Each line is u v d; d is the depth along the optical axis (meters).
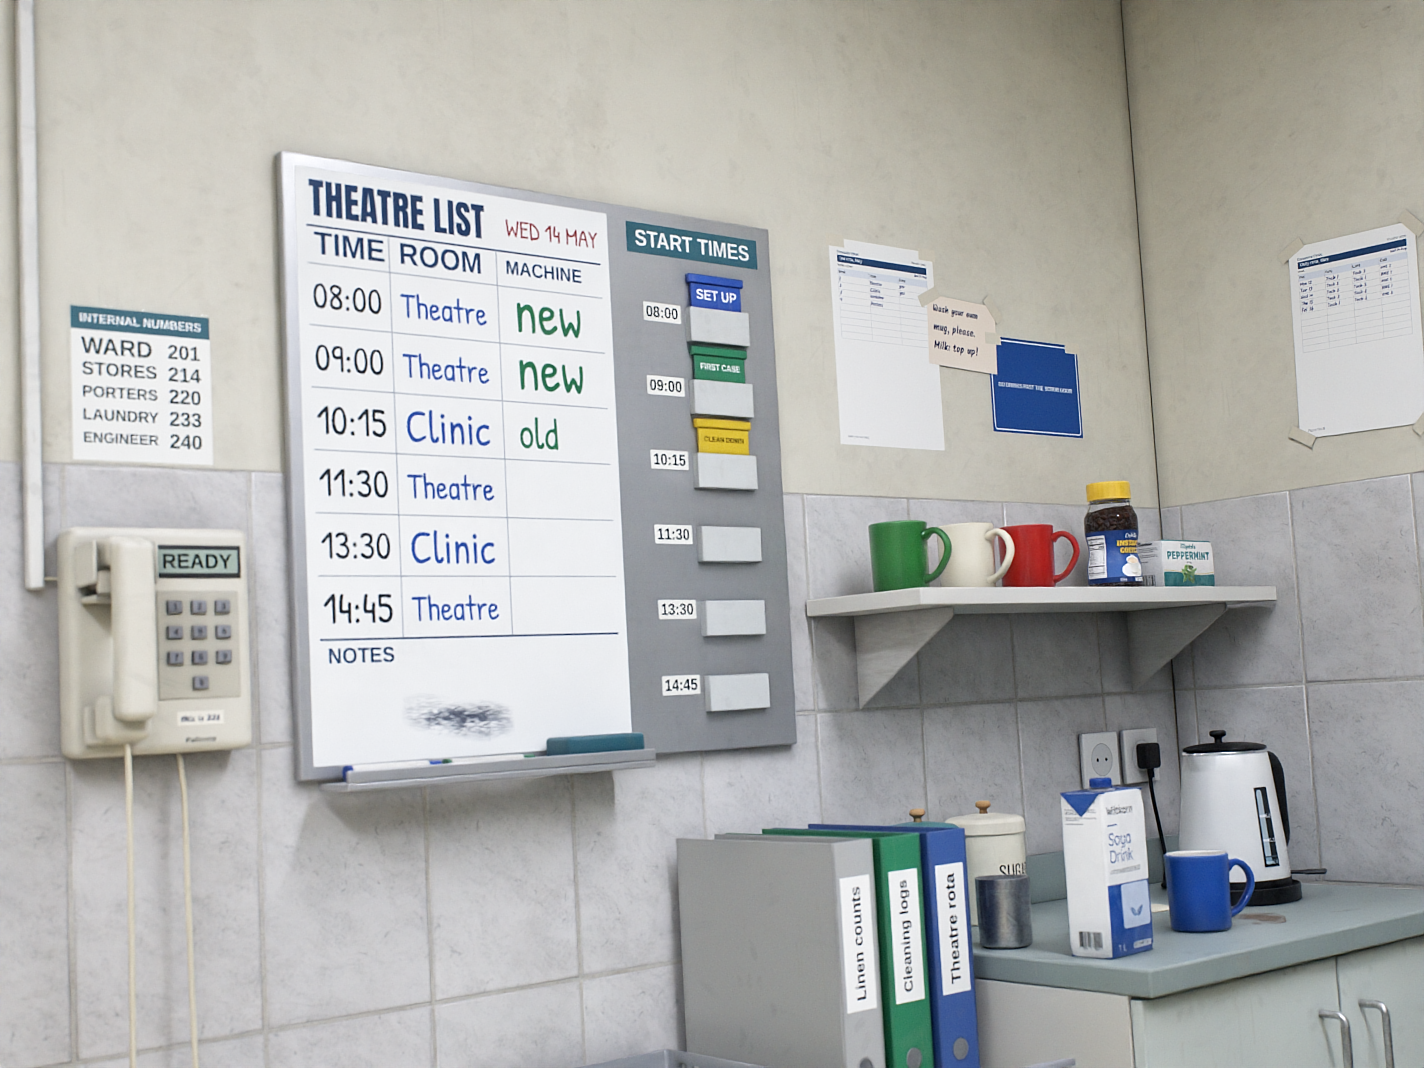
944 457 2.673
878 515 2.572
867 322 2.598
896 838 2.111
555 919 2.158
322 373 2.021
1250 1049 2.136
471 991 2.076
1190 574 2.784
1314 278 2.769
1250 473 2.853
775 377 2.454
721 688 2.321
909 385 2.639
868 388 2.585
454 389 2.128
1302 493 2.780
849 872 2.064
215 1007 1.883
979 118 2.804
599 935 2.196
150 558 1.762
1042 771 2.734
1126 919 2.124
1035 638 2.756
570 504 2.216
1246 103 2.871
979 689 2.666
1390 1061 2.252
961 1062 2.133
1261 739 2.828
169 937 1.861
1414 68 2.650
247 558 1.959
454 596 2.098
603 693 2.217
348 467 2.029
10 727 1.782
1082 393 2.892
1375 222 2.694
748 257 2.445
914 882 2.121
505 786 2.134
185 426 1.926
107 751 1.797
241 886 1.915
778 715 2.393
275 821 1.948
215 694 1.872
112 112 1.917
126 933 1.833
